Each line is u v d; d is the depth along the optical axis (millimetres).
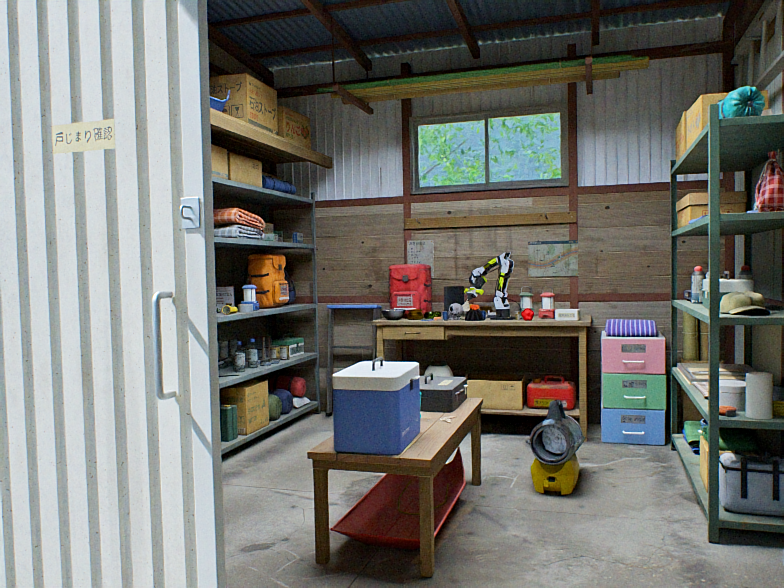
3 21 1432
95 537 1438
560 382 4690
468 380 4677
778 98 3456
